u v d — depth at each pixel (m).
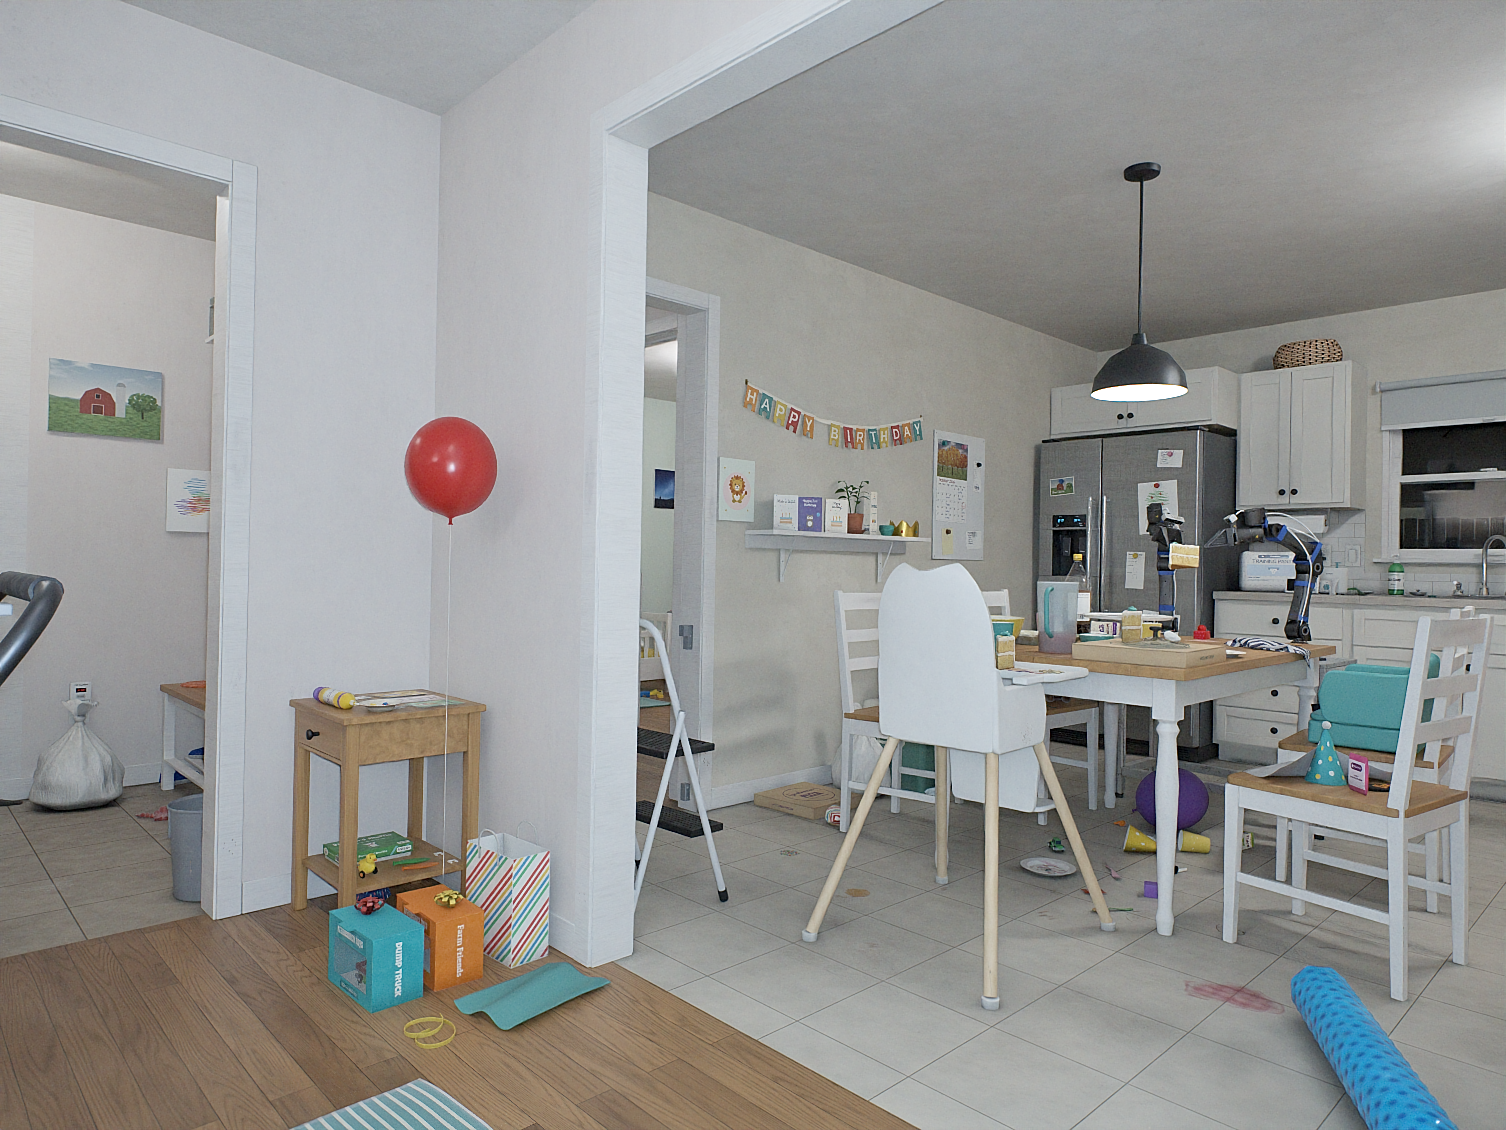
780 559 4.123
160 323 4.168
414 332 2.996
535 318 2.600
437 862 2.682
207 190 2.671
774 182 3.531
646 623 2.646
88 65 2.400
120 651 4.074
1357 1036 1.825
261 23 2.538
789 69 2.037
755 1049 1.966
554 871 2.480
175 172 2.549
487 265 2.805
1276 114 2.938
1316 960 2.472
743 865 3.166
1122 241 4.095
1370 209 3.686
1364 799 2.348
